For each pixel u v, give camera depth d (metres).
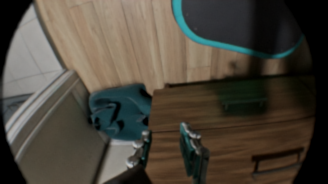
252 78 0.739
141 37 0.638
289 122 0.389
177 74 0.751
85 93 0.829
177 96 0.584
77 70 0.764
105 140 1.015
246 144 0.367
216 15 0.341
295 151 0.314
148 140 0.179
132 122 1.009
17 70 0.775
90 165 0.815
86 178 0.759
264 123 0.411
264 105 0.465
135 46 0.666
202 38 0.381
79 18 0.589
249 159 0.333
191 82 0.778
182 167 0.350
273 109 0.443
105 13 0.576
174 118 0.489
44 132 0.536
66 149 0.647
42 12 0.564
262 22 0.339
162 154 0.388
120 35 0.636
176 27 0.603
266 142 0.358
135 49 0.676
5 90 0.894
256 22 0.341
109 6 0.558
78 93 0.770
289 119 0.399
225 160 0.344
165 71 0.743
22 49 0.683
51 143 0.564
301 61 0.645
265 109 0.450
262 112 0.443
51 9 0.559
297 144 0.327
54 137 0.585
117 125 0.920
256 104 0.476
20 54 0.703
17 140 0.401
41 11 0.560
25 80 0.824
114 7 0.561
